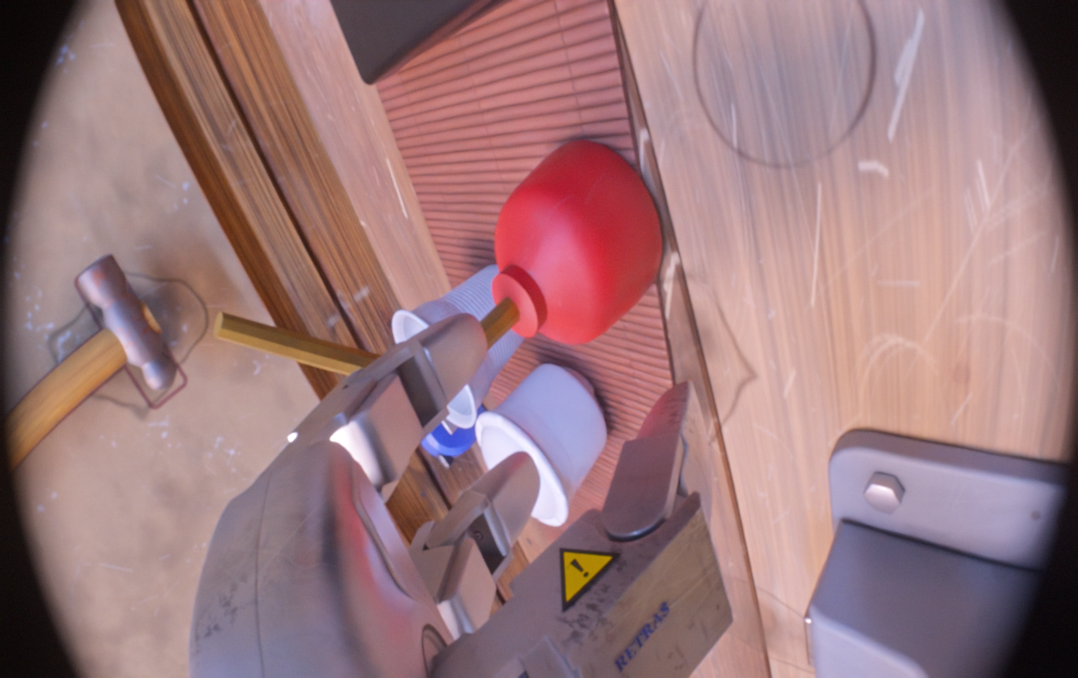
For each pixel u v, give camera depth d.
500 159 0.312
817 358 0.231
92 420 0.364
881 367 0.209
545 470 0.318
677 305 0.277
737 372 0.271
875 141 0.168
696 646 0.088
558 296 0.232
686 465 0.104
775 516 0.307
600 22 0.216
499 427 0.336
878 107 0.161
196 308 0.418
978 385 0.180
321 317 0.515
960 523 0.198
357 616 0.071
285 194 0.485
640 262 0.242
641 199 0.239
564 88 0.249
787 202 0.204
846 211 0.188
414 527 0.607
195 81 0.415
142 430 0.392
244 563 0.079
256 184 0.461
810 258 0.209
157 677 0.399
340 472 0.099
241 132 0.448
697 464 0.109
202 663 0.066
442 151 0.351
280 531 0.083
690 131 0.219
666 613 0.083
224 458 0.441
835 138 0.177
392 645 0.071
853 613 0.209
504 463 0.198
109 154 0.360
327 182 0.509
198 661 0.067
